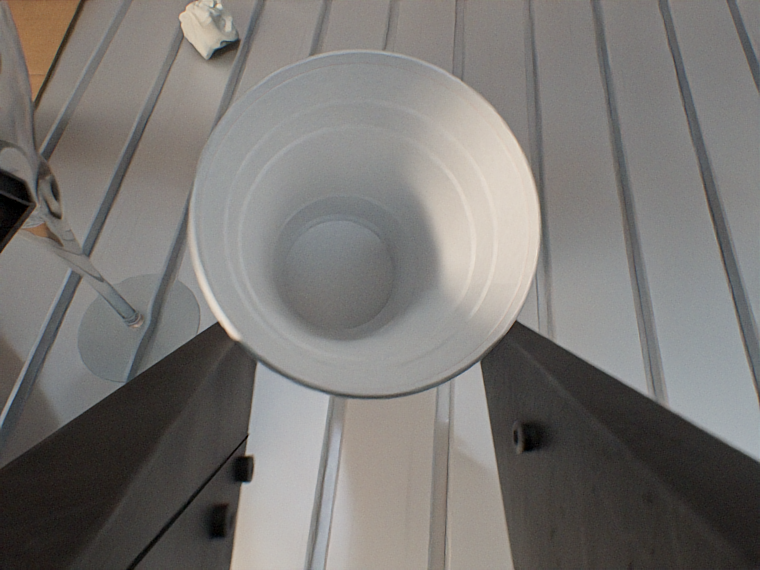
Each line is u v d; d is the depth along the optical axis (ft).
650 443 0.232
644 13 1.547
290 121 0.435
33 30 1.496
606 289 1.102
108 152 1.291
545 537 0.313
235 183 0.422
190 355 0.332
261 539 0.875
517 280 0.411
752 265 1.129
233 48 1.478
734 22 1.574
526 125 1.332
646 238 1.164
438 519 0.925
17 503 0.180
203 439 0.285
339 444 0.987
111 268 1.130
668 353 1.032
